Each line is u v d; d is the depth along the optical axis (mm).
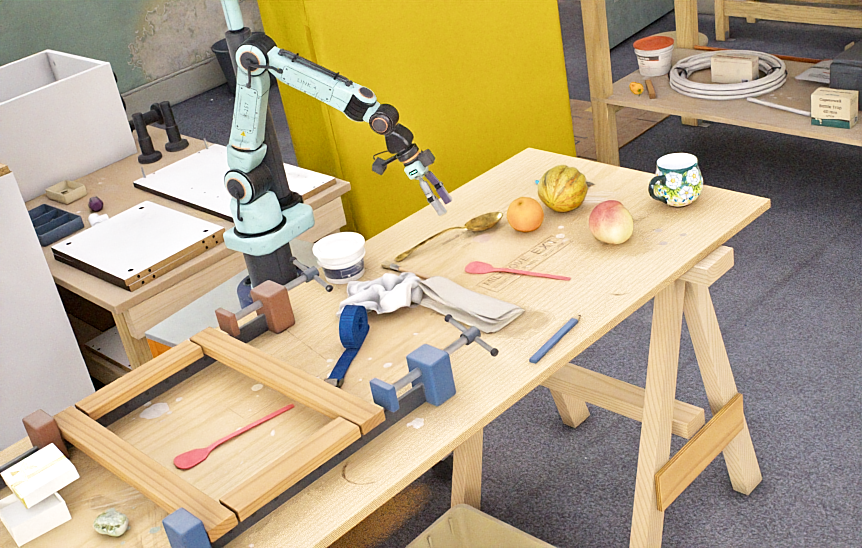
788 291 3221
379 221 3475
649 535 2208
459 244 2185
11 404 2757
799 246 3433
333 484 1595
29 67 3618
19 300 2705
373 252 2215
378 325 1964
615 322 1866
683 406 2275
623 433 2776
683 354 3031
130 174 3375
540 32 3522
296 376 1754
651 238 2079
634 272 1979
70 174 3393
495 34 3446
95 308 3384
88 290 2726
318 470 1601
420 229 2271
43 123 3294
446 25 3354
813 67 3748
